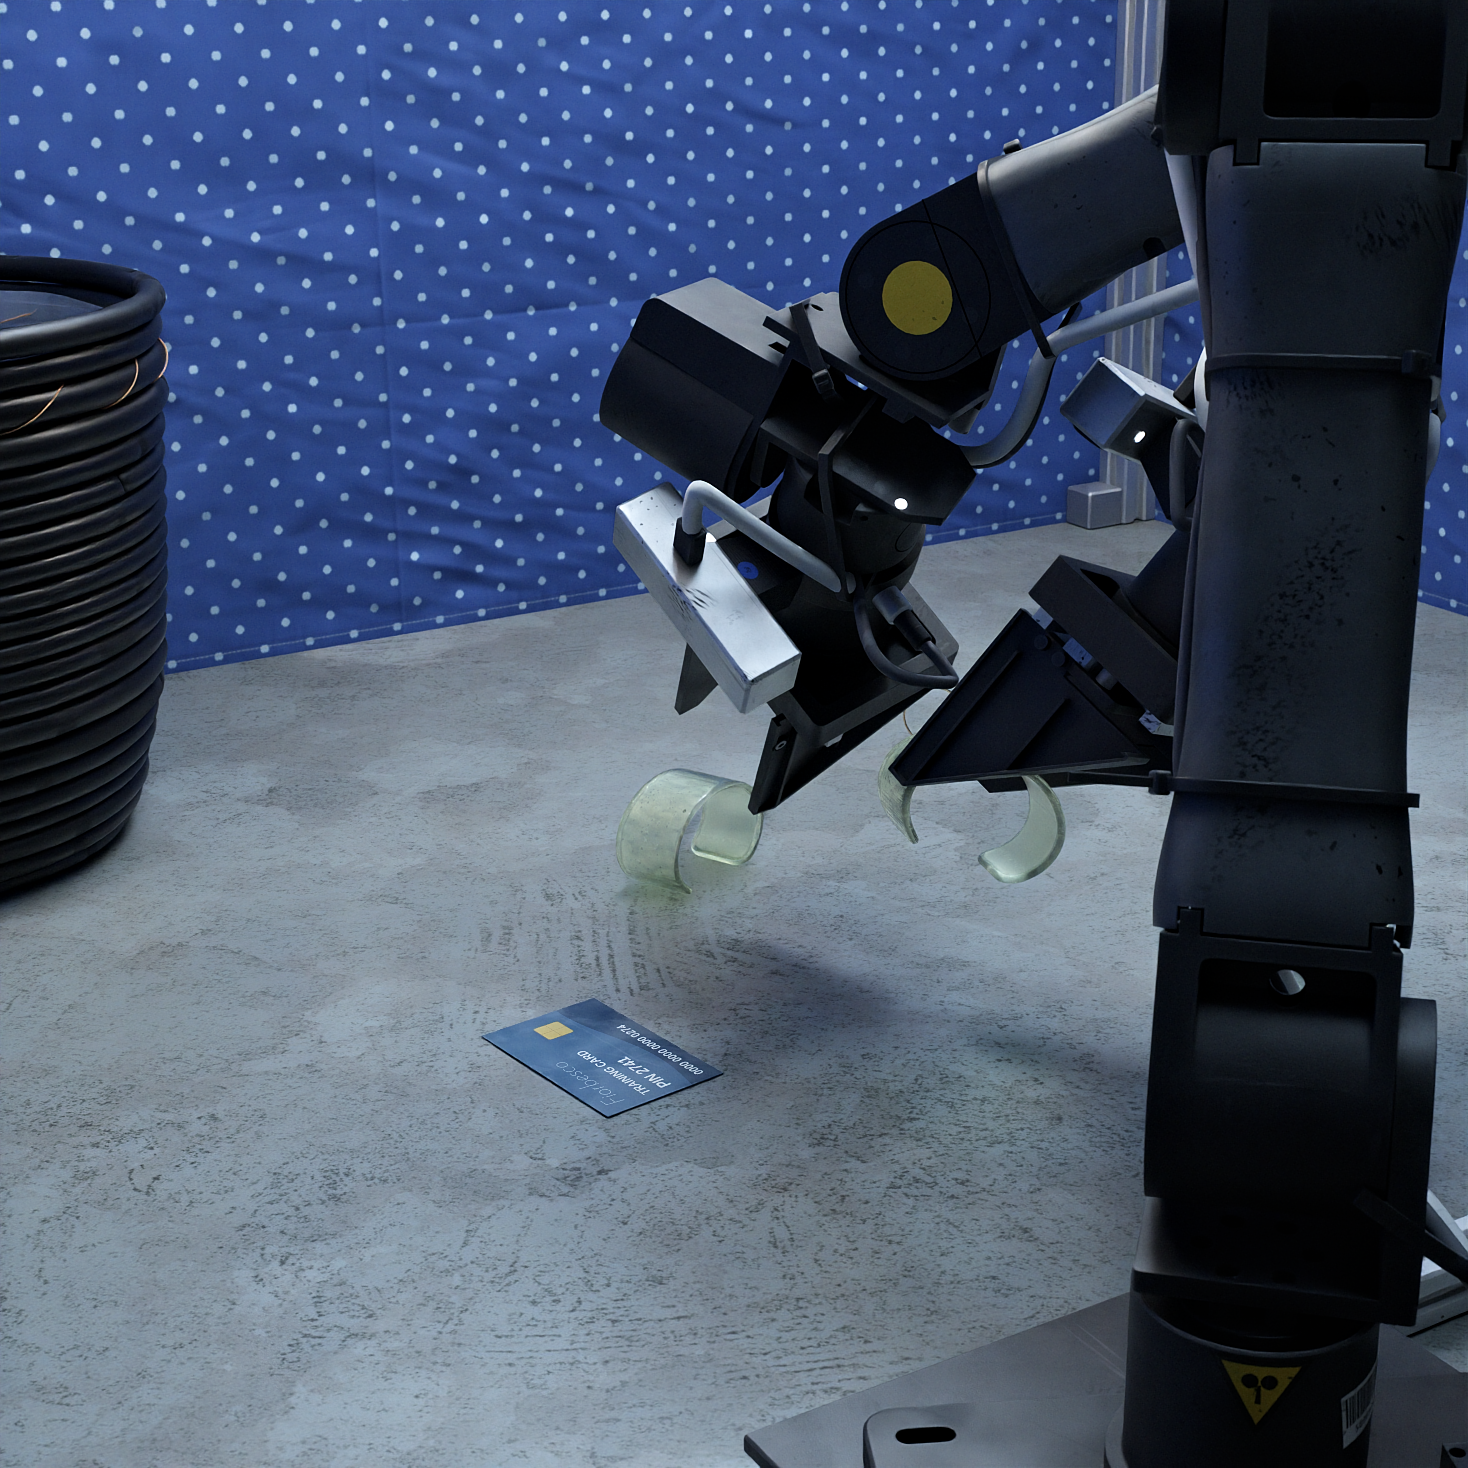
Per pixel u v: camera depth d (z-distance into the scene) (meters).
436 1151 0.840
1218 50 0.570
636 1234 0.785
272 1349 0.724
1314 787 0.557
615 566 1.510
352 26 1.324
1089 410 0.846
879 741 1.249
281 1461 0.672
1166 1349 0.570
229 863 1.098
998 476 1.648
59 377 0.983
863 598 0.880
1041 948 0.997
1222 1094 0.558
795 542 0.886
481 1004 0.953
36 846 1.051
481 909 1.044
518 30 1.375
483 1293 0.752
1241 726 0.566
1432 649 1.391
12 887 1.059
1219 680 0.569
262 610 1.395
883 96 1.514
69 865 1.083
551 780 1.199
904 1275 0.759
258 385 1.355
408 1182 0.819
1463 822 1.128
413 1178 0.822
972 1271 0.761
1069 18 1.571
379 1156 0.837
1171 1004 0.562
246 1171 0.828
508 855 1.104
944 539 1.639
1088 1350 0.673
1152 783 0.576
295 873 1.086
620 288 1.456
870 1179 0.817
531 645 1.421
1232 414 0.571
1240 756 0.565
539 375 1.444
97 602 1.032
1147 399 0.838
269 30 1.301
